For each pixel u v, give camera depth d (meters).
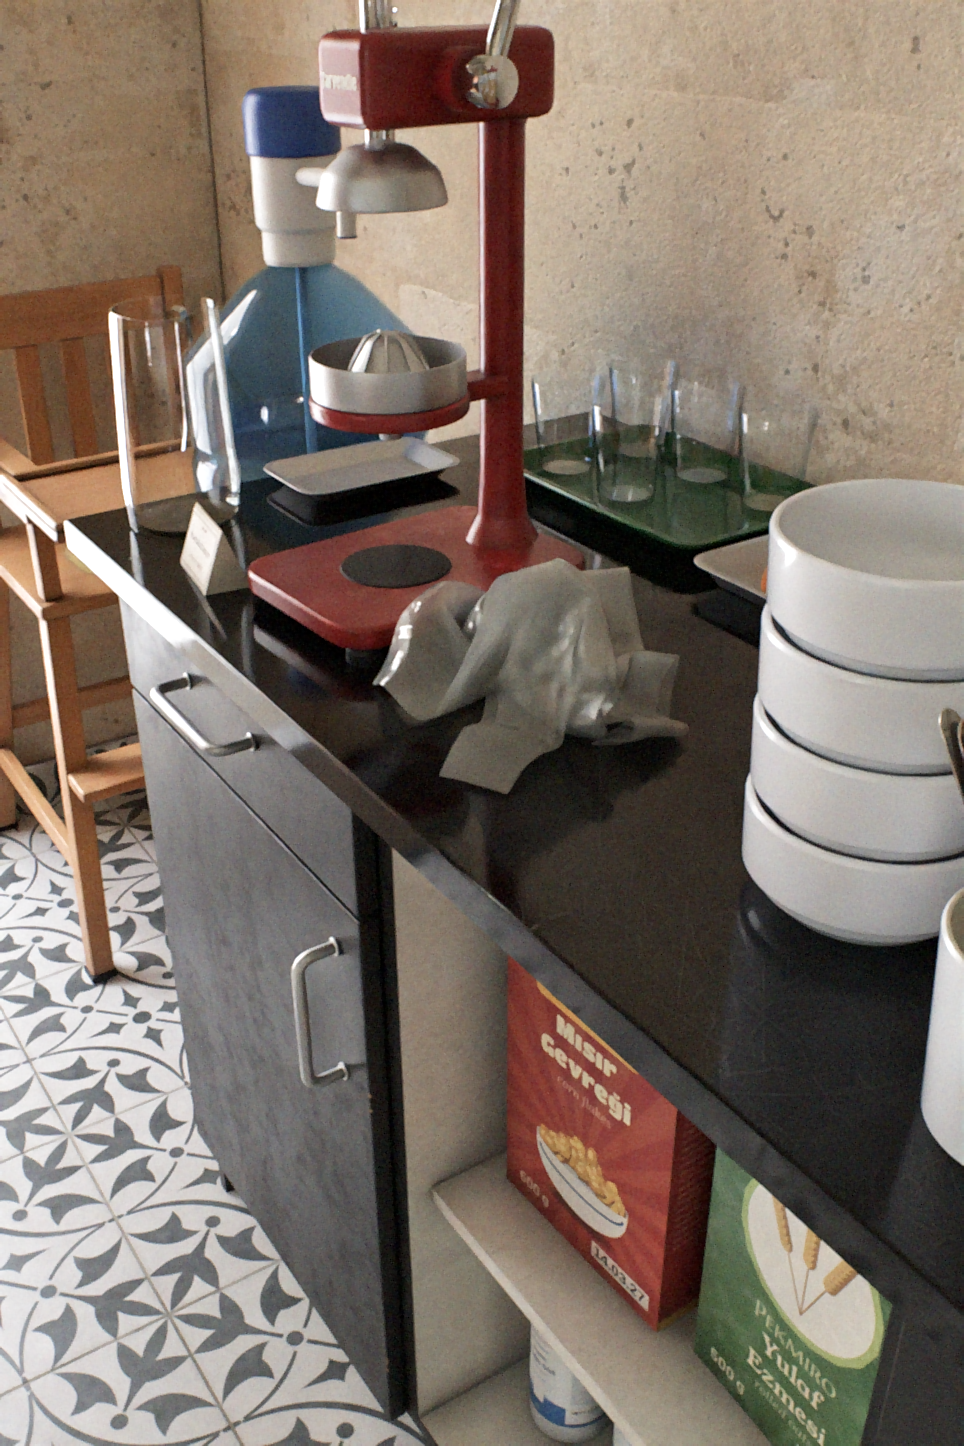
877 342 1.178
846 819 0.656
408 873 1.004
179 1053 1.915
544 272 1.543
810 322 1.236
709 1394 0.988
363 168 0.899
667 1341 1.028
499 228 0.991
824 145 1.166
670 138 1.319
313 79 1.854
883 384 1.185
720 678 0.965
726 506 1.252
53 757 2.460
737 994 0.671
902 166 1.106
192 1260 1.606
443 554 1.084
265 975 1.248
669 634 1.028
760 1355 0.936
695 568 1.138
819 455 1.273
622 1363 1.012
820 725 0.644
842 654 0.622
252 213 2.121
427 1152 1.145
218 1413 1.432
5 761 2.275
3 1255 1.611
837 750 0.643
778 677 0.659
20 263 2.094
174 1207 1.676
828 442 1.259
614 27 1.342
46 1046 1.928
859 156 1.139
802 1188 0.576
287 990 1.207
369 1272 1.235
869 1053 0.634
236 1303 1.553
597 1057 0.990
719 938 0.710
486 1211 1.140
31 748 2.437
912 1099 0.608
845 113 1.139
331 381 0.957
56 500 1.689
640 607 1.070
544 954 0.710
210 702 1.169
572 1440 1.268
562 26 1.402
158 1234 1.639
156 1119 1.805
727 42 1.224
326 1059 1.170
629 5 1.315
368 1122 1.125
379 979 1.059
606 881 0.755
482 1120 1.168
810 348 1.245
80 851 1.990
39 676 2.390
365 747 0.885
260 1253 1.615
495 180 0.975
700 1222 1.005
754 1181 0.887
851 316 1.194
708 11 1.233
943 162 1.073
